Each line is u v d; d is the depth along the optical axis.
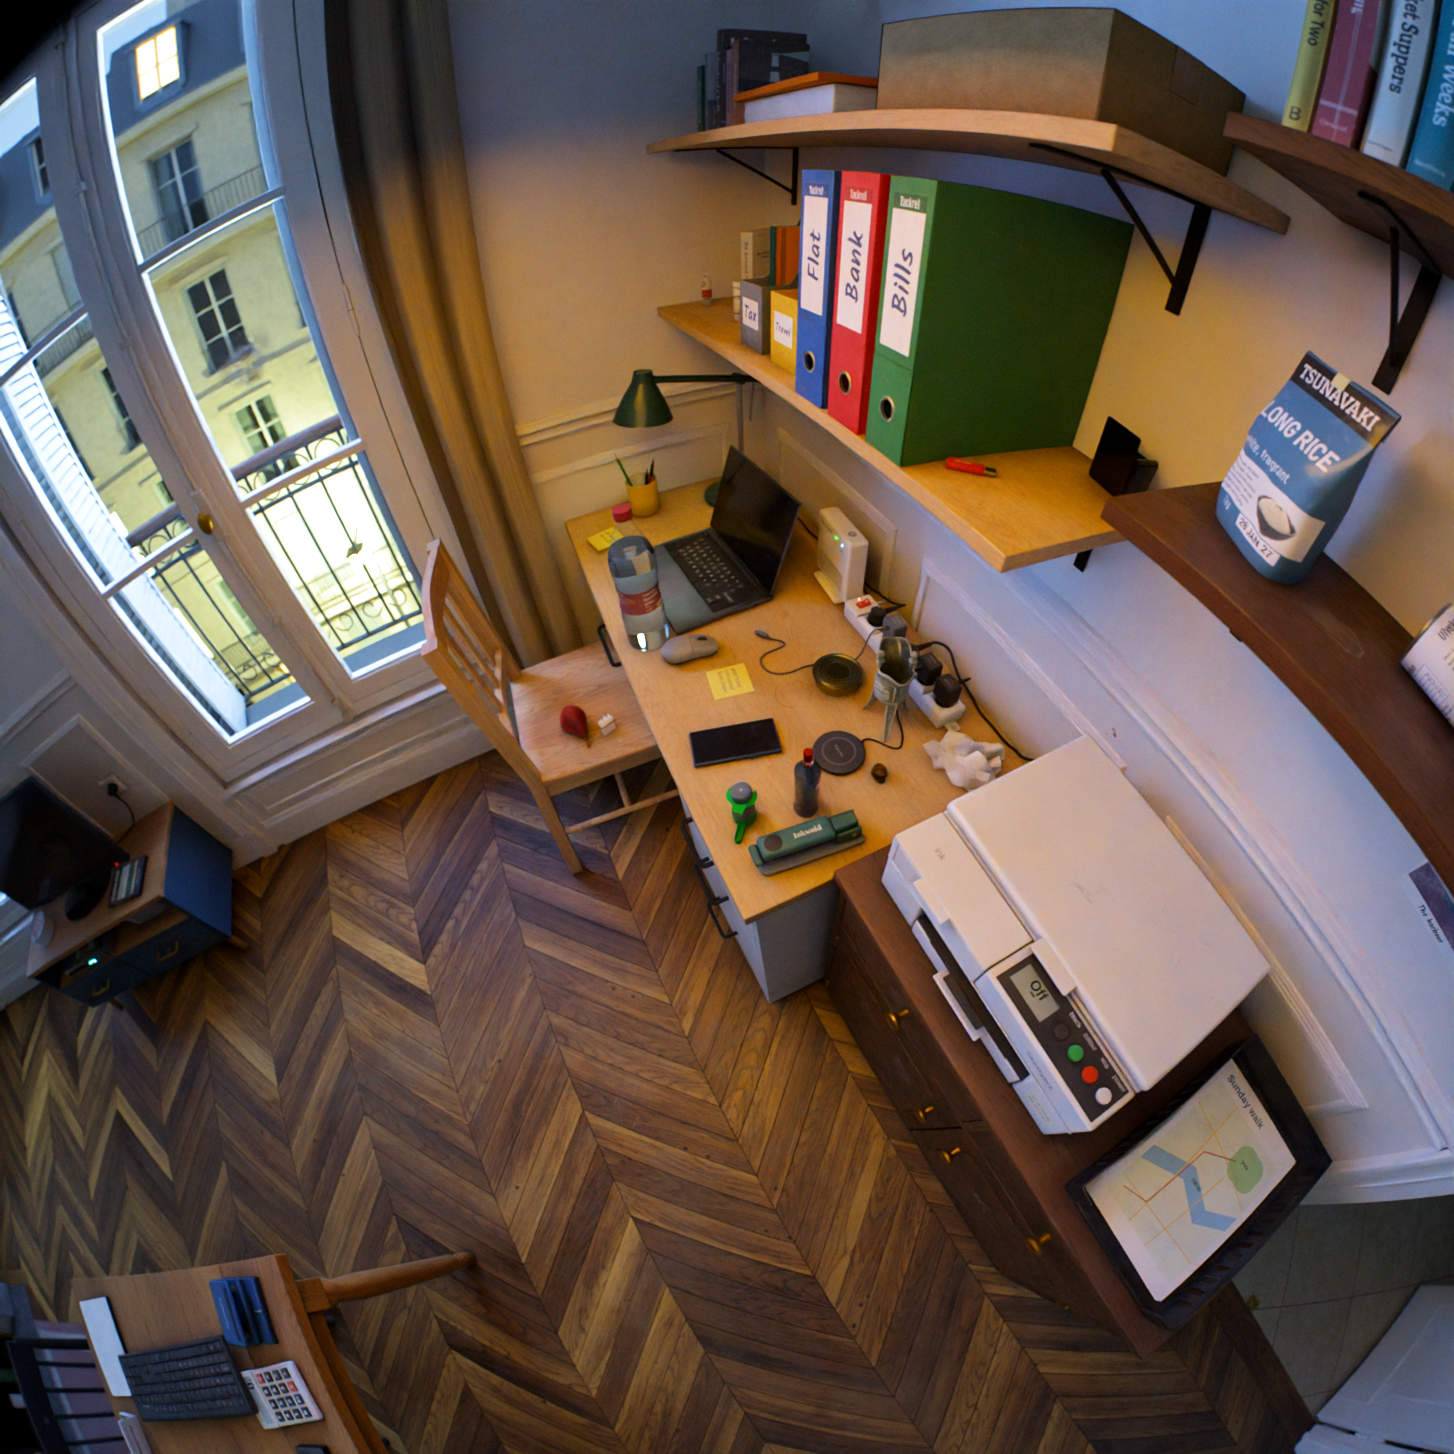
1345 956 0.556
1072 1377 0.936
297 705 1.388
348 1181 1.093
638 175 0.823
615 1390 0.900
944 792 1.007
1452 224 0.105
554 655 1.670
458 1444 0.714
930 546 1.103
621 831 1.766
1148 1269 0.534
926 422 0.581
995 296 0.475
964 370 0.541
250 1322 0.376
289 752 1.448
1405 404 0.306
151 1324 0.294
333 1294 0.557
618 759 1.370
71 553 0.627
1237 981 0.606
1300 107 0.136
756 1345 1.008
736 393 1.268
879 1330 1.040
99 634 0.798
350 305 0.746
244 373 0.712
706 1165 1.263
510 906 1.605
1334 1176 0.597
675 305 1.067
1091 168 0.367
